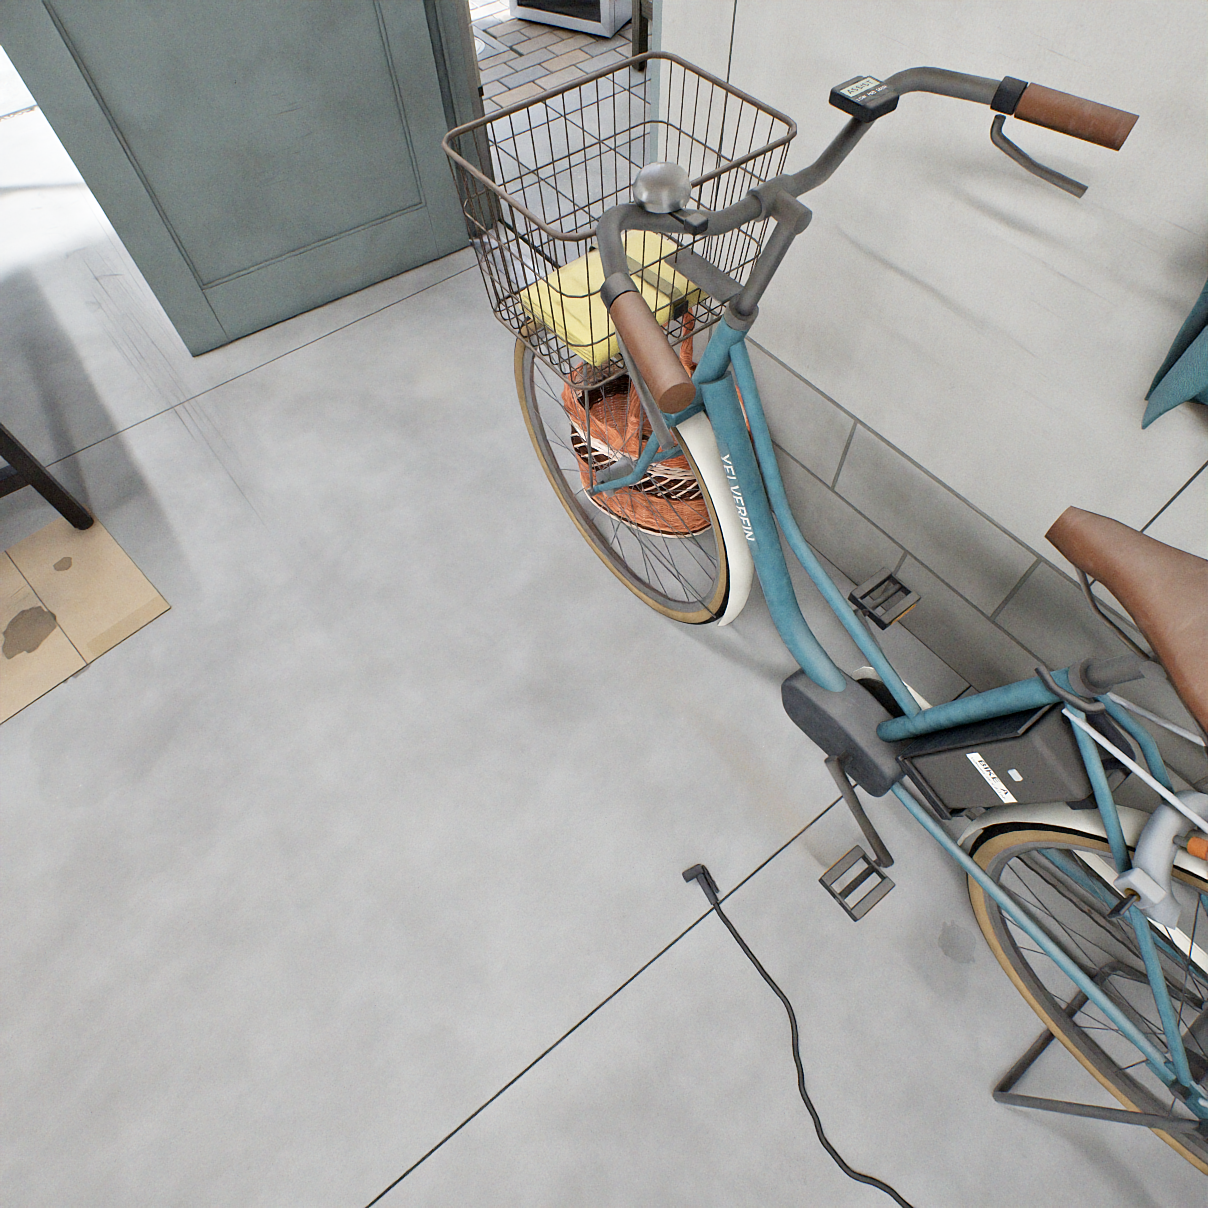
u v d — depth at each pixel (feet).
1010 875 4.437
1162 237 2.801
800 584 5.537
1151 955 2.707
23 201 8.515
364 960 4.300
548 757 4.900
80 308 7.477
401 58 6.205
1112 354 3.175
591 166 8.550
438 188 7.167
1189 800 2.520
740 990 4.164
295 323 7.259
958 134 3.200
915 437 4.312
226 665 5.326
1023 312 3.392
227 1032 4.131
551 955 4.285
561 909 4.412
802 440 5.121
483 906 4.433
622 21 10.212
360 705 5.133
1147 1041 2.991
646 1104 3.903
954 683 5.089
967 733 3.048
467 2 6.406
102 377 6.938
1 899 4.535
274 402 6.699
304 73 5.934
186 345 6.901
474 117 7.118
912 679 5.113
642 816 4.682
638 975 4.220
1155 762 2.622
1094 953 4.208
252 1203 3.738
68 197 8.530
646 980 4.204
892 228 3.702
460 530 5.891
